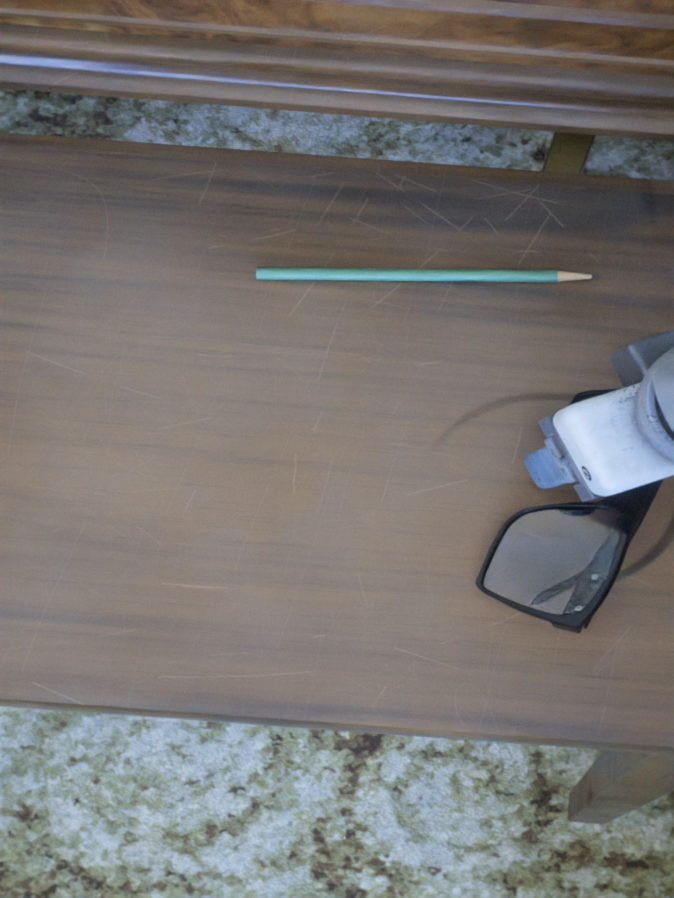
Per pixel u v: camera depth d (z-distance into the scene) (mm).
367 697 961
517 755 1499
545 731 957
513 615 977
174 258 1041
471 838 1476
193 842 1470
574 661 970
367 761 1495
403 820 1480
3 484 994
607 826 1482
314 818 1479
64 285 1034
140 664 964
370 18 919
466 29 922
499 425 1012
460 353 1026
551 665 969
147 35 954
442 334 1029
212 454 1003
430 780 1491
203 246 1044
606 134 991
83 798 1479
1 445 1002
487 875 1467
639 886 1467
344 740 1500
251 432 1007
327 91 983
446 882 1464
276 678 963
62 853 1465
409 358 1024
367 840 1474
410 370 1022
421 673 966
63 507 991
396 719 957
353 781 1489
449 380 1020
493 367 1023
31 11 937
